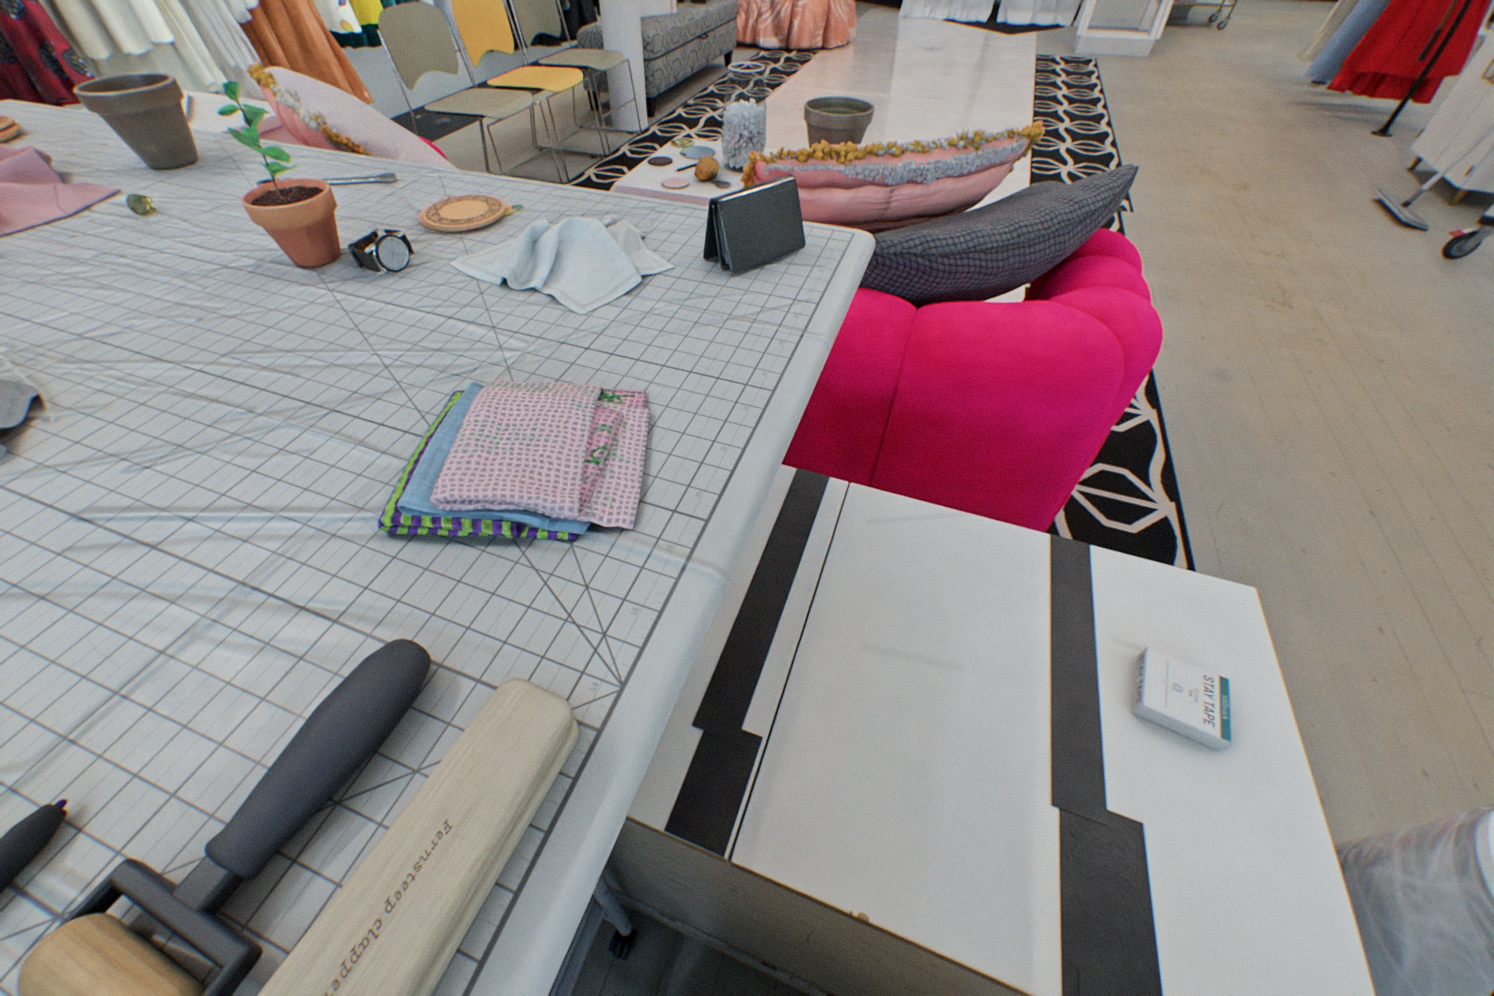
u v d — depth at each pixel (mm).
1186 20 6575
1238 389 2042
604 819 282
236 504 419
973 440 1168
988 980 484
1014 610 704
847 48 5755
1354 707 1279
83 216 758
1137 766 583
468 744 277
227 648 342
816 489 839
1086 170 3468
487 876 257
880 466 1319
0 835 277
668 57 4139
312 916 255
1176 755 590
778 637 682
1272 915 502
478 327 576
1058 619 694
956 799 563
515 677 330
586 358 539
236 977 229
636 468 434
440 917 232
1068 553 760
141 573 378
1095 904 506
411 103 4374
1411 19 3667
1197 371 2115
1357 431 1889
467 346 554
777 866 526
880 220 1430
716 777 577
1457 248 2638
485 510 390
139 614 358
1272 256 2717
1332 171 3431
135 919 255
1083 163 3548
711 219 631
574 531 392
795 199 656
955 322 1101
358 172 866
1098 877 519
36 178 816
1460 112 3109
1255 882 517
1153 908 504
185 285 635
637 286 629
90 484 432
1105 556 758
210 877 248
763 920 677
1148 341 1114
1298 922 498
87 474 440
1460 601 1459
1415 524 1627
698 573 378
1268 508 1668
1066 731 605
